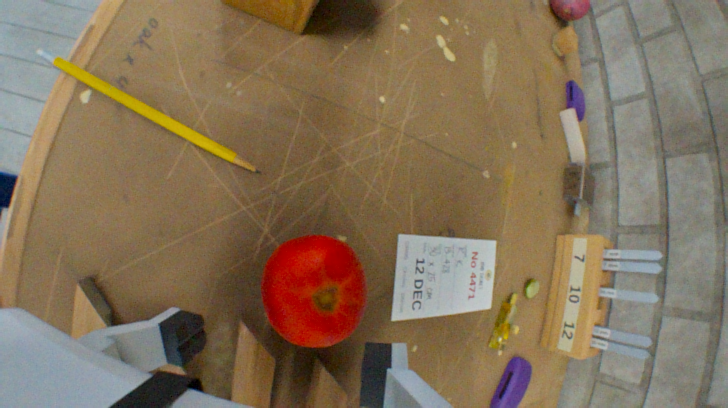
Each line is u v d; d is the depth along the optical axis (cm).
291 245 14.3
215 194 16.5
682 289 23.0
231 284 16.5
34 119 63.5
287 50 19.1
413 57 24.0
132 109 14.2
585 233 36.6
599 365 29.8
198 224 15.9
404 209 22.3
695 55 23.9
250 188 17.5
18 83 59.8
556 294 29.9
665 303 24.5
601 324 26.8
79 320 11.1
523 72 32.1
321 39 20.3
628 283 29.9
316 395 16.5
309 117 19.5
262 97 18.1
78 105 12.8
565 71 38.7
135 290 13.9
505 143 28.6
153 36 15.0
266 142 18.1
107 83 13.6
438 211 23.7
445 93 25.3
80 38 12.7
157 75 15.1
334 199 19.9
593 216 37.5
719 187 20.9
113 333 7.2
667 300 24.4
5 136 58.1
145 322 8.5
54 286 11.6
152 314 14.2
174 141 15.6
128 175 14.2
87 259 12.7
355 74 21.3
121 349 7.3
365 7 22.3
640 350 20.3
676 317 22.7
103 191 13.5
